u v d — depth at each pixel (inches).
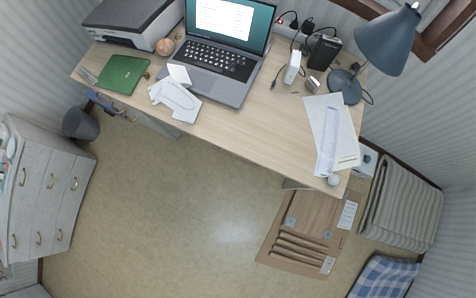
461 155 23.17
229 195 46.64
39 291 29.15
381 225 37.05
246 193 46.72
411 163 42.37
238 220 45.04
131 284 39.63
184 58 22.99
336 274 40.04
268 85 22.51
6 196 16.86
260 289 39.98
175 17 23.77
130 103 22.20
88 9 32.92
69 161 35.59
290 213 43.26
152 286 39.85
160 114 21.72
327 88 22.47
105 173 48.00
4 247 13.94
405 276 32.29
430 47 13.78
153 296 38.93
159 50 22.15
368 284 34.08
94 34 23.20
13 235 17.76
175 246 43.26
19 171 20.61
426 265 31.61
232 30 20.70
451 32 9.11
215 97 21.46
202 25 21.49
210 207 45.91
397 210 40.06
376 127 39.18
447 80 15.28
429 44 13.56
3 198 16.68
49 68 30.98
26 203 22.92
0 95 18.42
